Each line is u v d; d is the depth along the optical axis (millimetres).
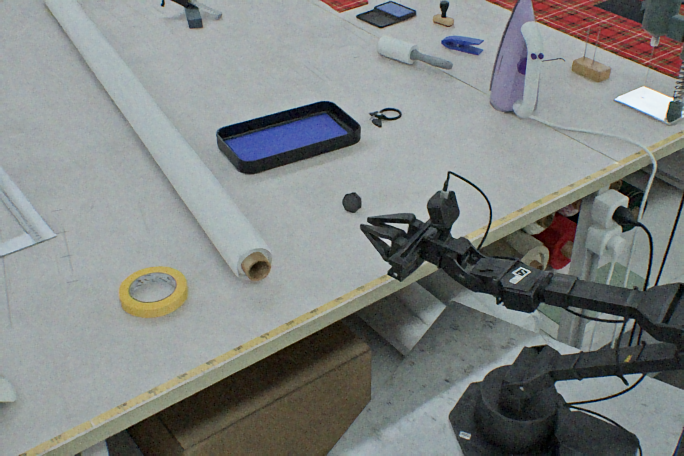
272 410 1750
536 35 1871
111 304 1474
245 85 2153
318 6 2584
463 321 1643
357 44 2354
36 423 1261
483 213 1690
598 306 1188
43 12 2539
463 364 1550
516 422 1339
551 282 1230
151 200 1733
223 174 1812
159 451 1809
